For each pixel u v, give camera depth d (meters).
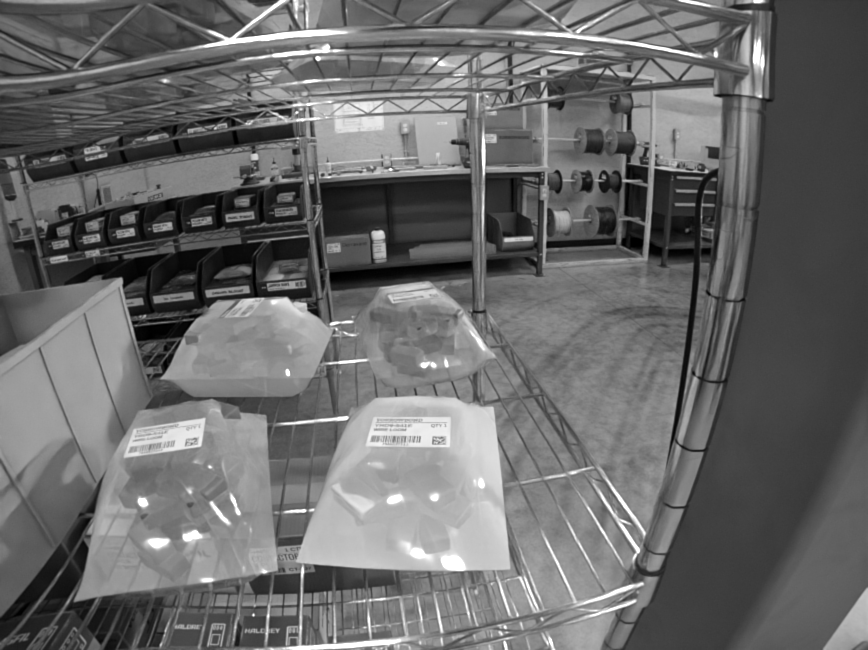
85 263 2.677
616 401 2.028
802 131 0.231
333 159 3.947
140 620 0.827
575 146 3.946
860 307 0.208
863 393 0.209
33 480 0.313
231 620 0.410
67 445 0.370
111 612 0.777
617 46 0.160
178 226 1.613
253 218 1.632
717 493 0.350
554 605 1.094
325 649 0.269
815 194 0.231
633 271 3.894
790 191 0.252
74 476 0.372
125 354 0.521
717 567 0.340
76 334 0.412
